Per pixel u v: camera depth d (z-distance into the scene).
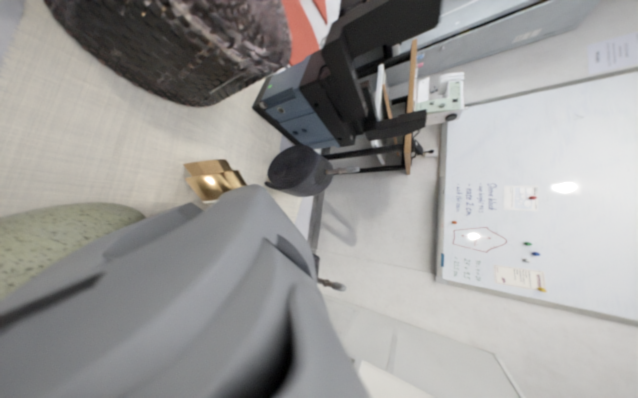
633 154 0.784
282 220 0.086
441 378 0.740
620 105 0.827
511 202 0.959
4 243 0.057
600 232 0.792
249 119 0.190
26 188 0.083
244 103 0.183
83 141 0.096
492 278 0.945
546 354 0.819
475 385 0.718
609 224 0.783
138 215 0.093
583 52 0.943
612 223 0.780
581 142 0.869
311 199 0.317
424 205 1.204
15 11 0.079
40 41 0.084
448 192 1.118
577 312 0.782
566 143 0.894
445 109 0.983
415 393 0.691
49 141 0.087
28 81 0.082
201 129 0.148
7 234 0.059
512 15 0.911
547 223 0.879
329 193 1.624
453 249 1.053
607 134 0.832
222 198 0.081
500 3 0.922
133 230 0.069
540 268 0.864
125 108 0.109
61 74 0.089
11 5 0.078
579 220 0.829
